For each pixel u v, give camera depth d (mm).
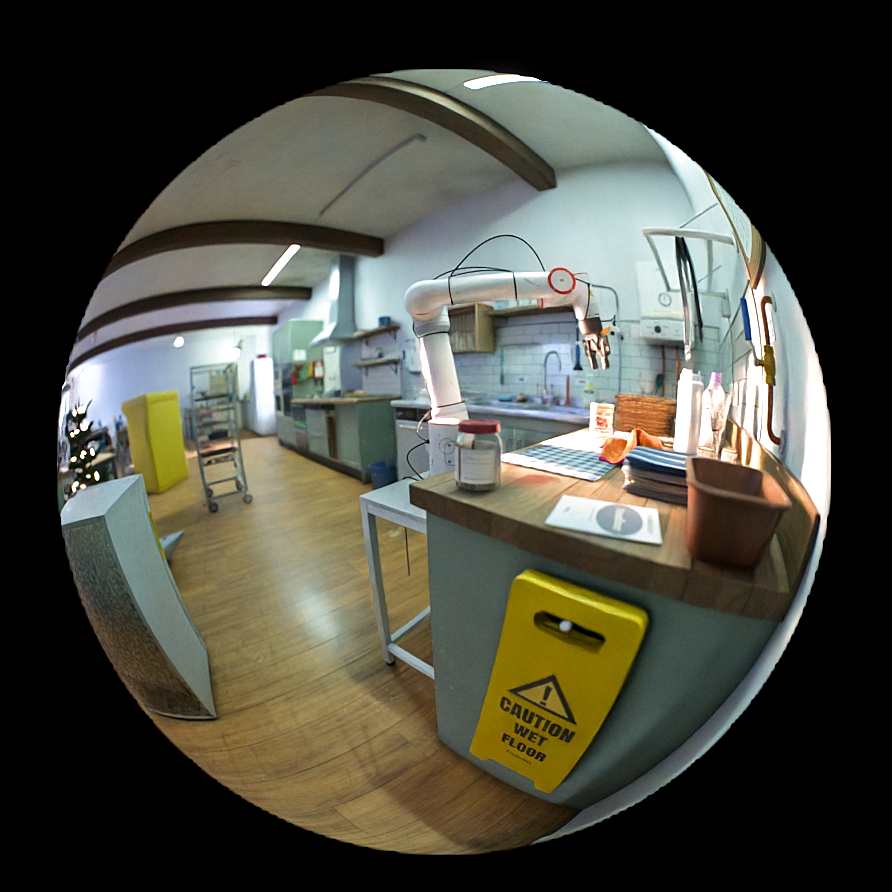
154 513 2326
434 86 688
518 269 2208
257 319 6138
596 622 298
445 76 536
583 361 2030
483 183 2050
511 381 2499
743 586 190
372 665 1097
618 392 1836
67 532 259
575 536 342
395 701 924
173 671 535
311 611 1399
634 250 1525
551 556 367
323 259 3681
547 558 385
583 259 1815
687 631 250
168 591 774
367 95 629
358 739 737
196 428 2465
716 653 214
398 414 2674
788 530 194
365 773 597
